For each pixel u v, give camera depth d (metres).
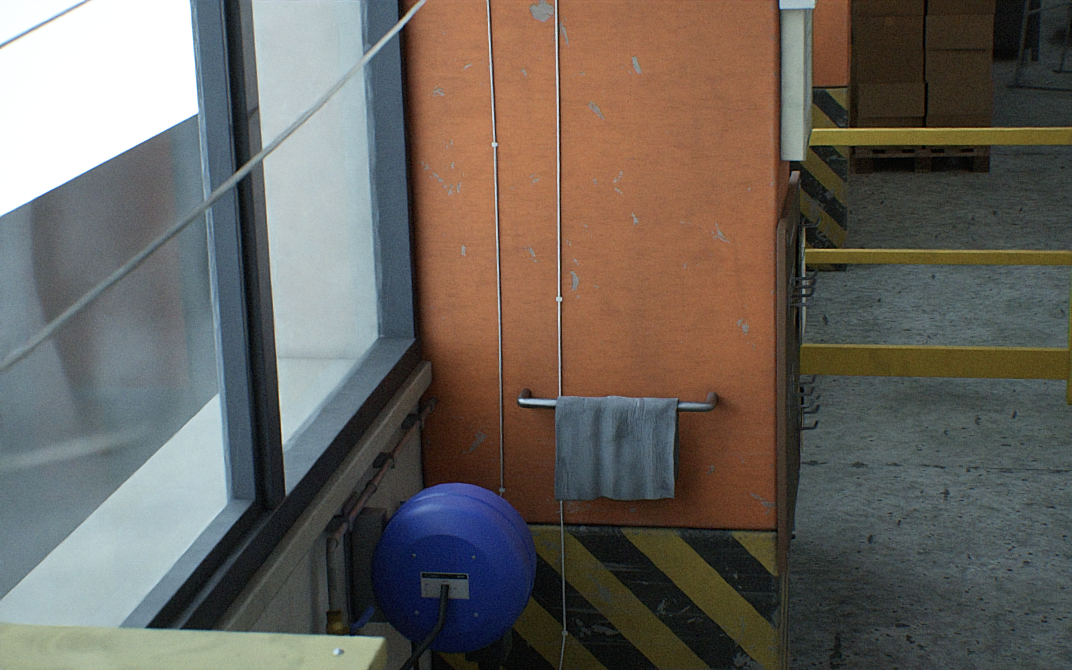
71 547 3.478
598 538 4.526
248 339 3.354
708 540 4.484
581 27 4.236
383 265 4.402
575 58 4.255
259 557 3.350
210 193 3.282
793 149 4.249
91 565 3.396
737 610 4.515
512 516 3.919
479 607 3.864
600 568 4.544
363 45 4.283
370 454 3.967
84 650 2.116
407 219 4.366
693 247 4.318
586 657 4.605
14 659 2.101
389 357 4.296
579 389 4.443
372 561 3.901
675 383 4.403
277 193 4.444
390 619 3.919
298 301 4.501
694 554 4.498
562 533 4.532
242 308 3.325
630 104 4.261
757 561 4.477
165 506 3.653
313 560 3.714
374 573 3.901
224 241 3.299
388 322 4.434
